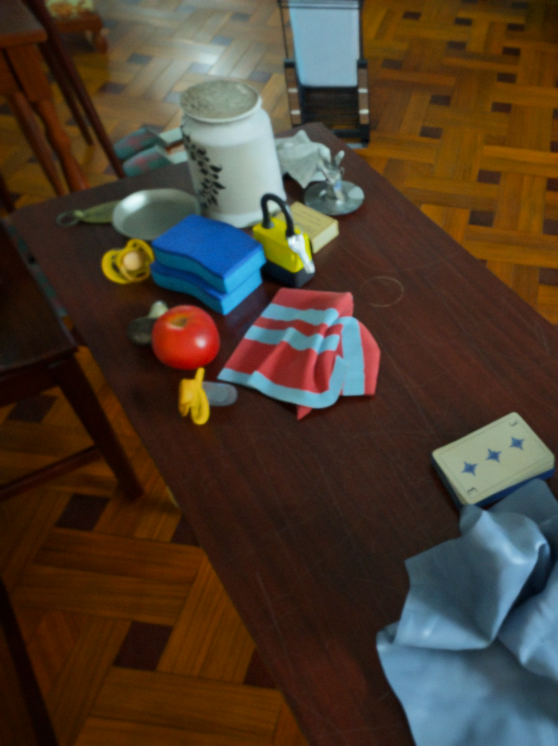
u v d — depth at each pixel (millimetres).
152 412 655
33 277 1178
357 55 2375
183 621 1259
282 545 573
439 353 724
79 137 2263
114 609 1268
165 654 1221
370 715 492
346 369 683
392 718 492
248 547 570
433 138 2392
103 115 2358
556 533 549
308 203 874
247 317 744
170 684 1190
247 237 750
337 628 530
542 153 2363
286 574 556
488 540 473
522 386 700
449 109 2526
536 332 752
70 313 735
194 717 1159
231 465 621
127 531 1368
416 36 2899
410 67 2720
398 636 483
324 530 583
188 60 2646
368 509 598
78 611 1264
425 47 2839
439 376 703
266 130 793
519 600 529
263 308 755
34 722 1149
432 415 669
